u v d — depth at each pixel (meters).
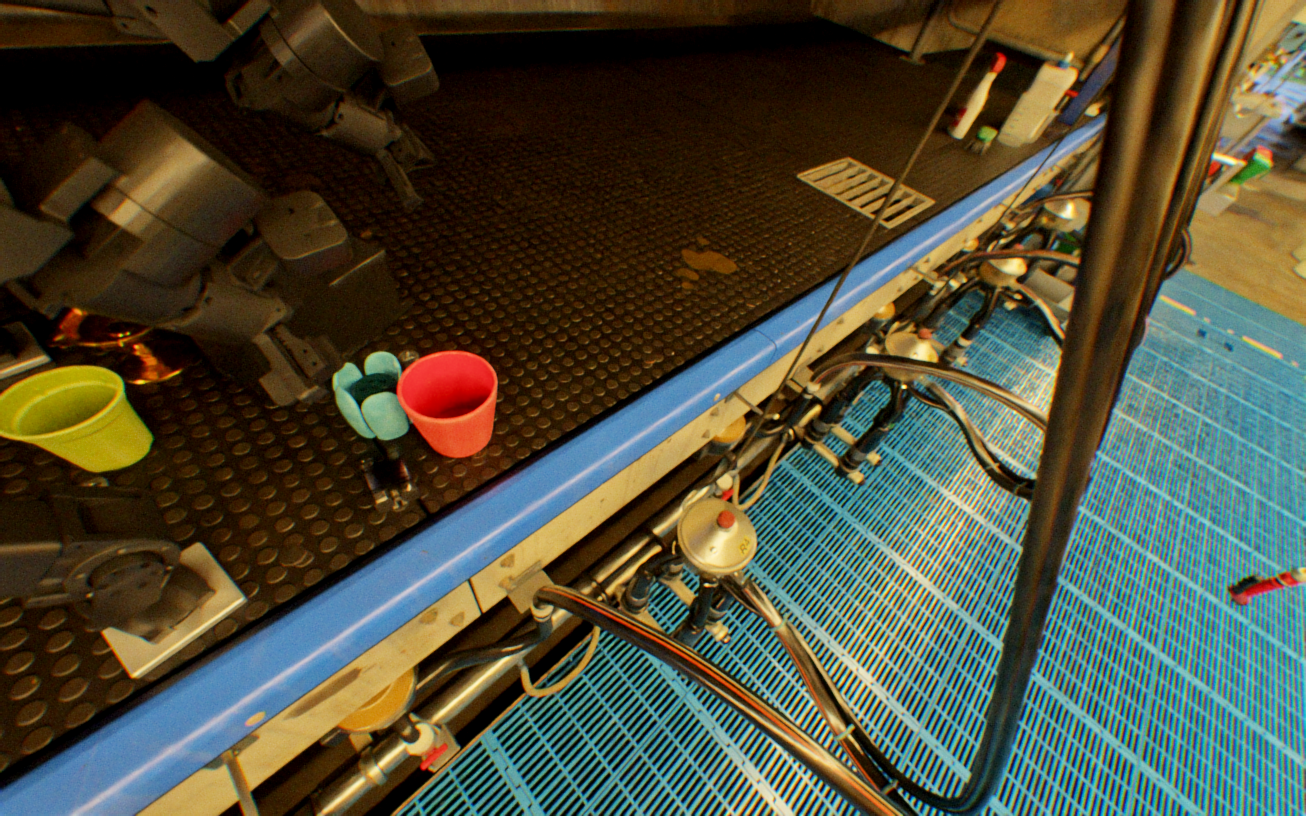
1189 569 1.782
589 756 1.118
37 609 0.422
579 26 1.897
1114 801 1.244
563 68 1.575
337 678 0.490
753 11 2.534
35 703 0.383
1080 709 1.381
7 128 0.859
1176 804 1.264
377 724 0.613
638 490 0.819
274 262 0.323
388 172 0.479
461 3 1.614
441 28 1.583
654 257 0.949
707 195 1.162
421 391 0.567
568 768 1.097
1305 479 2.253
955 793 1.198
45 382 0.477
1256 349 3.009
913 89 2.215
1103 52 2.108
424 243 0.852
